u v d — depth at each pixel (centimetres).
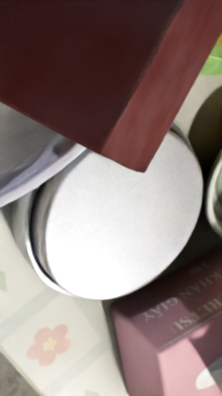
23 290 43.0
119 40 18.5
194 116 44.5
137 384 49.7
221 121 46.0
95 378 50.3
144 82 18.6
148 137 21.3
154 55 18.1
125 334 47.4
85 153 37.2
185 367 45.4
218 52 43.0
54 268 39.4
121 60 18.4
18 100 19.1
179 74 20.8
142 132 20.5
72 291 41.0
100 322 48.0
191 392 47.0
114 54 18.5
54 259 39.2
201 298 46.6
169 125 22.6
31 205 38.3
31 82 19.1
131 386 51.5
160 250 43.6
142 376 47.9
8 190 23.3
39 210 38.1
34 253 41.8
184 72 21.1
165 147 40.0
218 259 49.7
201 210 48.7
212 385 48.0
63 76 18.8
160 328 44.9
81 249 39.9
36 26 19.2
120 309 47.0
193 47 20.6
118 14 18.5
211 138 46.2
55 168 23.9
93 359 49.3
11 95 19.2
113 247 41.2
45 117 18.8
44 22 19.1
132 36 18.3
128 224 41.1
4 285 42.0
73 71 18.8
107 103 18.4
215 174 44.5
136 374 48.9
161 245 43.4
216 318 45.1
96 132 18.4
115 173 38.9
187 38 19.8
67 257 39.6
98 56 18.6
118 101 18.3
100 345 49.0
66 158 24.0
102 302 47.3
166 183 41.3
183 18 18.8
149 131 21.0
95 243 40.3
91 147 18.4
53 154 24.0
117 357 50.6
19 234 39.6
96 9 18.7
